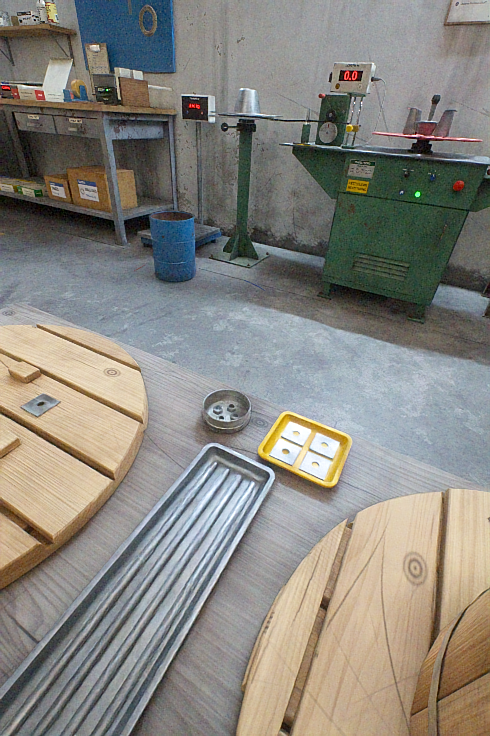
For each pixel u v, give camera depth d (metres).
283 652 0.308
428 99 1.922
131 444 0.509
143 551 0.408
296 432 0.589
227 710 0.312
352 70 1.757
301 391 1.339
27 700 0.302
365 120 2.106
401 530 0.406
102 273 2.174
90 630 0.346
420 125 1.632
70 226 2.966
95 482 0.453
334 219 1.802
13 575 0.379
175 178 2.903
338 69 1.782
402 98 1.973
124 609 0.359
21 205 3.466
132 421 0.544
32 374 0.605
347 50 1.983
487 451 1.140
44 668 0.325
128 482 0.496
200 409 0.626
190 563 0.409
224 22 2.202
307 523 0.461
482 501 0.444
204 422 0.600
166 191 3.037
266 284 2.172
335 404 1.288
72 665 0.329
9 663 0.330
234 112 2.011
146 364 0.727
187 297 1.960
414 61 1.873
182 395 0.654
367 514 0.420
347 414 1.248
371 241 1.769
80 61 2.811
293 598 0.343
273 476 0.492
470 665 0.221
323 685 0.291
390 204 1.646
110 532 0.437
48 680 0.313
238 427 0.580
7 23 2.815
